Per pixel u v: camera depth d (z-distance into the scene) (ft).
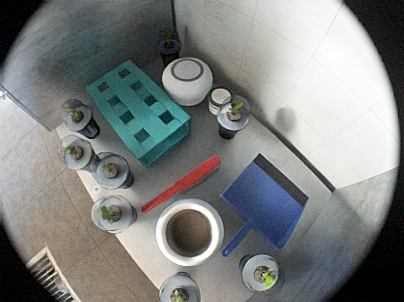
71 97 2.075
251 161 1.973
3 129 2.873
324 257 1.125
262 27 1.472
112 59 2.135
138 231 1.723
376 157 1.249
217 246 1.326
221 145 2.105
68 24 1.408
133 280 1.985
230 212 1.808
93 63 1.975
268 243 1.673
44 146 2.722
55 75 1.701
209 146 2.100
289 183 1.914
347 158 1.569
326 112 1.504
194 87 1.972
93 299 1.830
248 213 1.791
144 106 1.903
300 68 1.453
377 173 1.308
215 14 1.776
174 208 1.435
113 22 1.756
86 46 1.744
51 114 1.999
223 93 2.114
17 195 2.350
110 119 1.840
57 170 2.557
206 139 2.135
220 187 1.912
